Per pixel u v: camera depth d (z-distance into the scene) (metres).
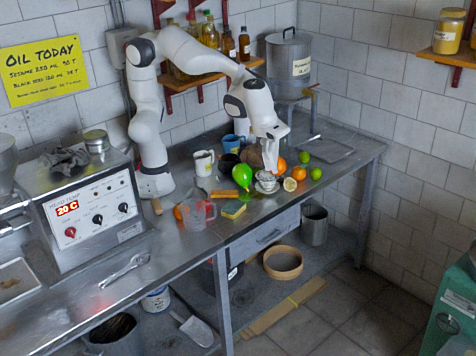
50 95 1.662
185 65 1.472
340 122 2.418
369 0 1.997
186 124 2.156
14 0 1.464
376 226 2.528
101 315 1.413
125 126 1.936
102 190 1.500
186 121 2.149
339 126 2.435
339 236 2.682
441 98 1.927
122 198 1.569
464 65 1.539
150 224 1.754
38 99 1.639
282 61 2.055
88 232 1.532
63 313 1.410
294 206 1.961
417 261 2.403
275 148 1.484
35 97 1.629
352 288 2.592
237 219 1.773
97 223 1.530
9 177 1.348
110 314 1.437
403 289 2.577
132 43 1.500
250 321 2.184
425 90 1.970
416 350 2.229
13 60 1.530
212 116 2.246
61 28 1.597
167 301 2.255
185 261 1.584
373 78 2.146
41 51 1.578
